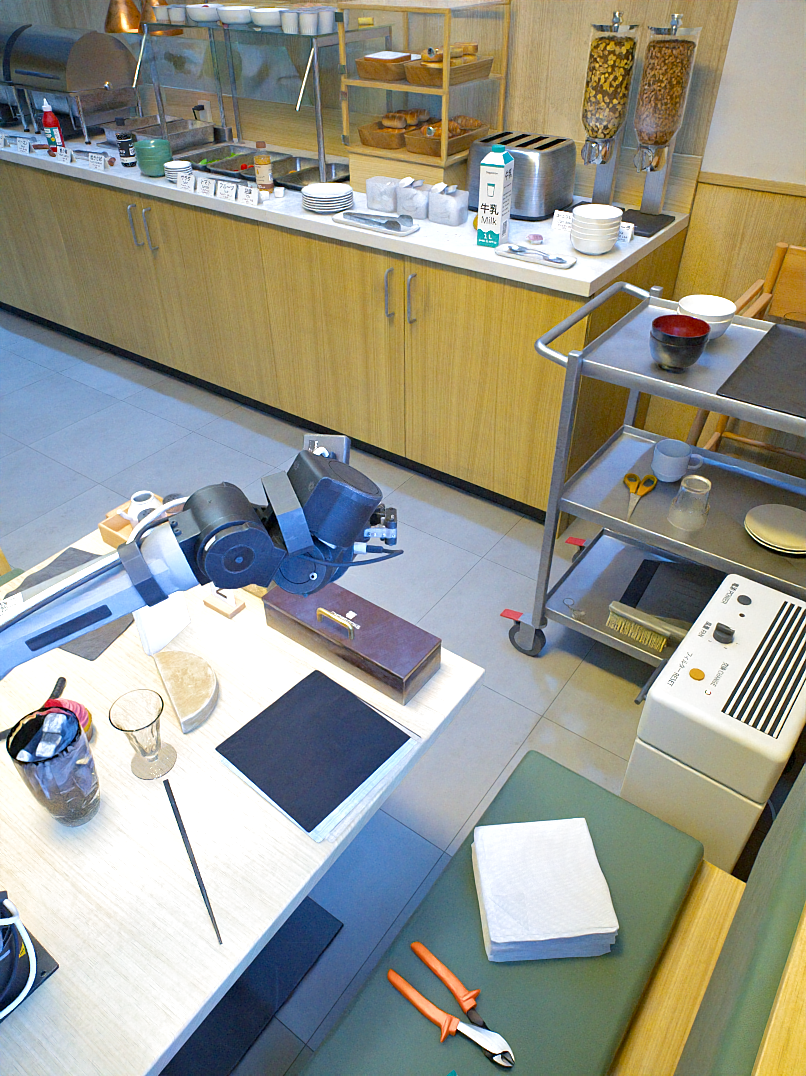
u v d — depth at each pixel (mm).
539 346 1574
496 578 2359
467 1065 971
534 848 1127
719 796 1260
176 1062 1353
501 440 2409
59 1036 757
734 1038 615
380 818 1729
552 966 1061
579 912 1055
